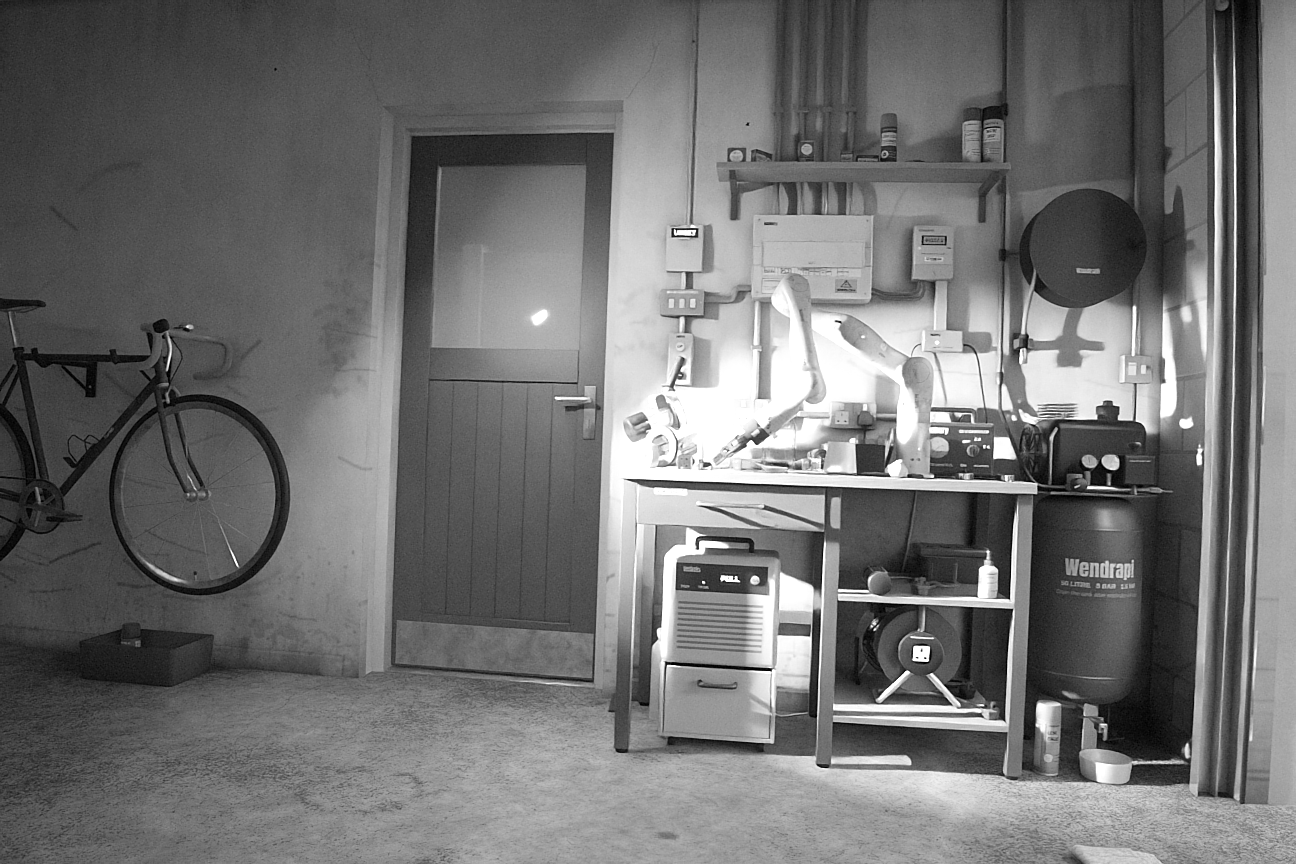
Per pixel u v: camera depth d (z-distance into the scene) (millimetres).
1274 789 2234
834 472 2502
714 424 3067
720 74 3086
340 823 1995
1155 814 2173
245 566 3020
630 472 2537
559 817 2086
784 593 3025
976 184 2964
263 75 3318
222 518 3305
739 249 3066
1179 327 2751
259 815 2012
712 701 2590
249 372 3301
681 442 2811
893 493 2983
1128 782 2396
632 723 2827
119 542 3362
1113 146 2906
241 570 3022
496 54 3196
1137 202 2869
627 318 3114
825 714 2471
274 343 3289
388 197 3343
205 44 3354
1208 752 2328
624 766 2441
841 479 2458
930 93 2989
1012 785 2366
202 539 3315
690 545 3070
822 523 2480
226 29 3343
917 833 2051
